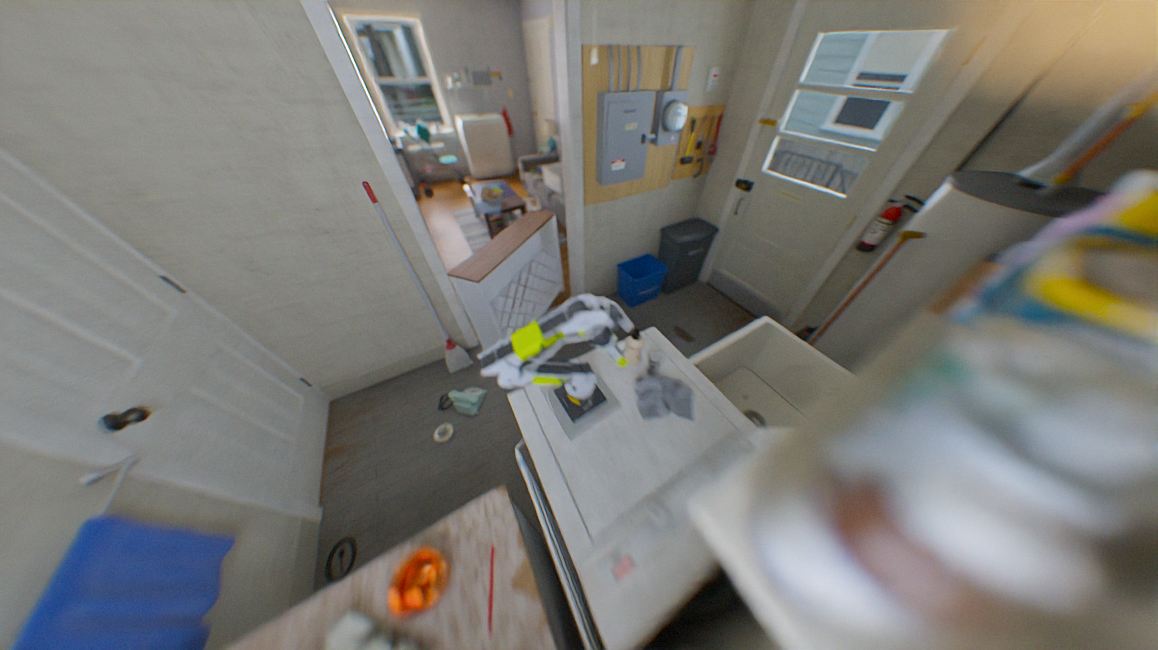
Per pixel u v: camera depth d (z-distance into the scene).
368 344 1.838
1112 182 1.044
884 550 0.145
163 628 0.724
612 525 0.717
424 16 3.895
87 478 0.767
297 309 1.508
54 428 0.739
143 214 1.058
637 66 1.634
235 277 1.300
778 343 1.347
